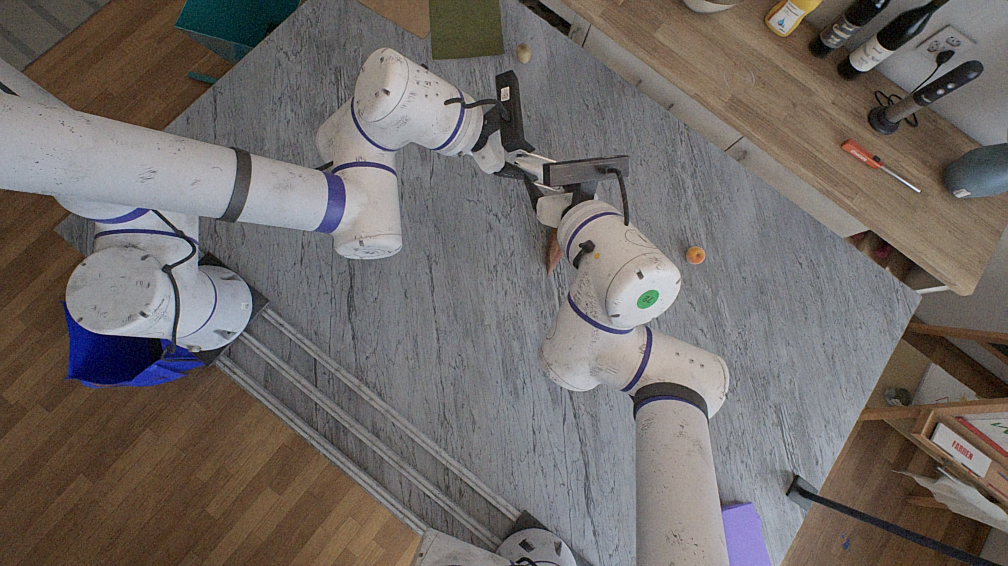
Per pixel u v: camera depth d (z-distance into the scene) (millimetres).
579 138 1215
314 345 1034
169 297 774
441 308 1090
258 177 512
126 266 751
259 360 1030
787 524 1054
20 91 524
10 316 1748
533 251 1139
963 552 717
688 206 1200
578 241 569
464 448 1028
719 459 1071
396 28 1237
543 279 1126
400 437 1022
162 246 794
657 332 601
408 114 576
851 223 1286
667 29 1297
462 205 1148
